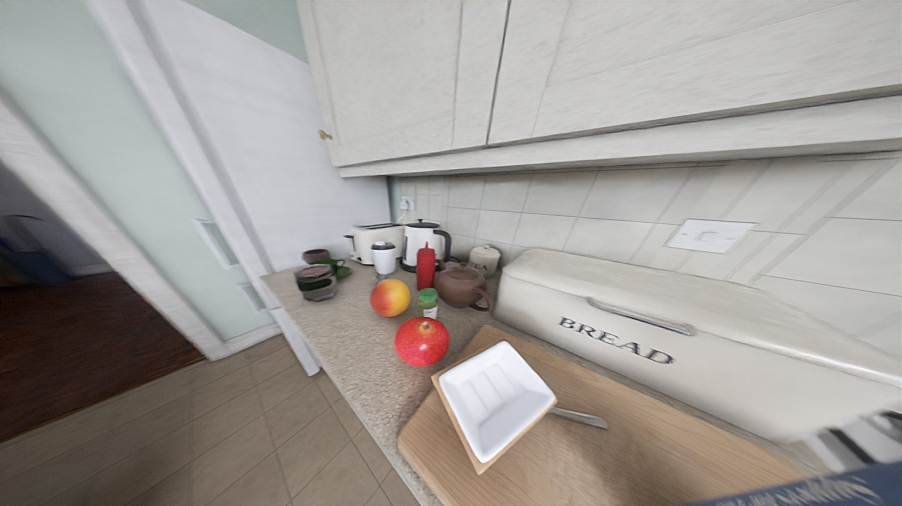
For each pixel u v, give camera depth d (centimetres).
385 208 91.5
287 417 78.6
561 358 30.0
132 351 106.8
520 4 21.7
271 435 72.6
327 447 69.8
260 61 46.3
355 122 48.3
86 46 54.0
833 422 18.5
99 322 128.0
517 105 25.4
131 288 171.6
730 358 21.1
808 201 29.7
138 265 72.8
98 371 94.7
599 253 49.3
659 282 31.3
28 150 52.3
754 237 34.0
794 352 18.2
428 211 82.1
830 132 14.9
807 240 31.0
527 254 45.2
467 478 16.7
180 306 85.2
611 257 48.0
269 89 49.1
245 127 48.2
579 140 24.2
